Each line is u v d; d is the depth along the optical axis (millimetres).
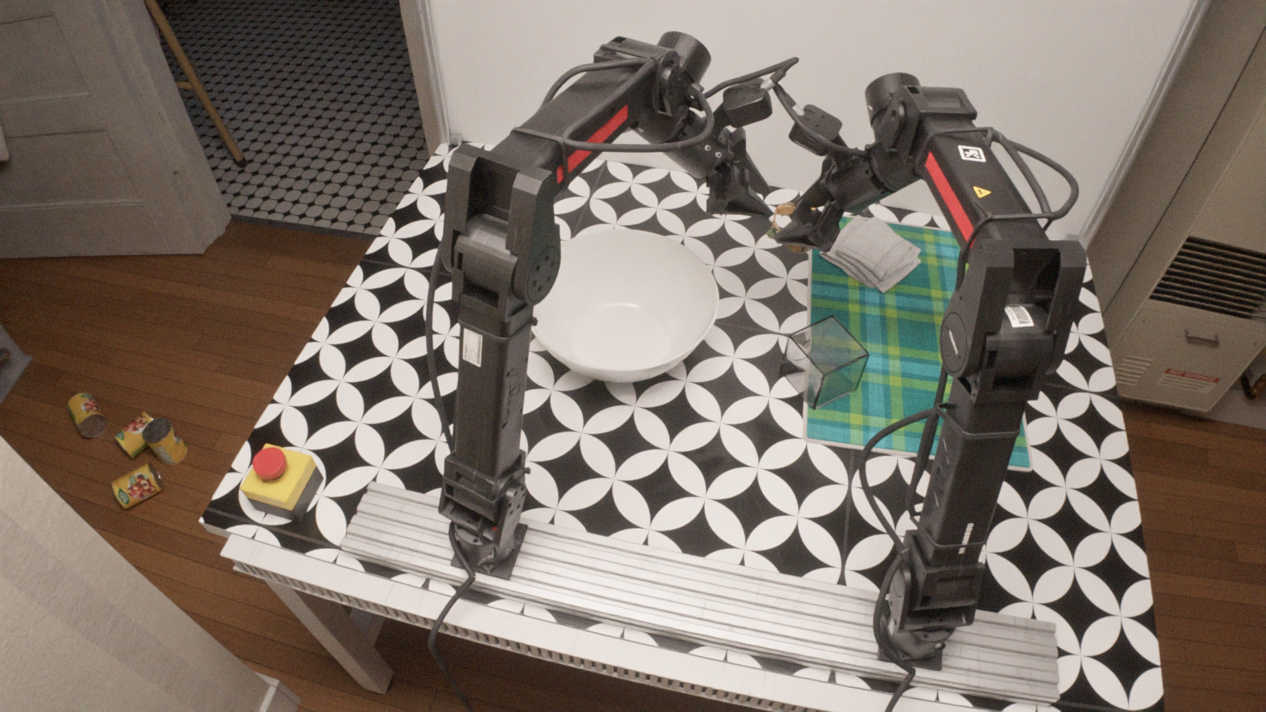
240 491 938
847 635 803
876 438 707
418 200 1313
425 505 906
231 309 2155
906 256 1212
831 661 786
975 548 682
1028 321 579
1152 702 768
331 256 2296
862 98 1179
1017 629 808
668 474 968
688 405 1038
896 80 790
